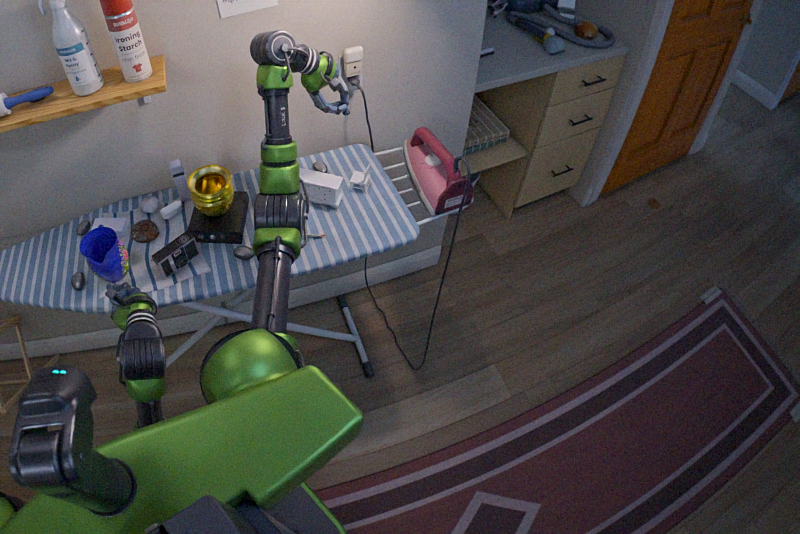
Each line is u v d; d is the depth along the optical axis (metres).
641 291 1.465
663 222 1.688
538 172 1.760
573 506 0.936
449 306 1.676
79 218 1.212
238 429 0.432
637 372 1.209
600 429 1.104
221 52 1.086
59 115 0.933
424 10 1.114
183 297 0.965
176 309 1.698
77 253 1.108
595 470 1.001
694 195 1.744
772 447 0.752
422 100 1.294
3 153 1.134
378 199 1.105
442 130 1.385
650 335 1.304
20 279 1.056
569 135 1.661
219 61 1.100
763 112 2.035
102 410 1.535
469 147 1.745
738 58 1.551
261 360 0.513
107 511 0.357
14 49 0.975
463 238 1.931
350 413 0.427
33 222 1.298
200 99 1.154
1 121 0.936
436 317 1.651
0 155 1.136
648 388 1.145
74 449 0.305
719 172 1.798
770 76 1.996
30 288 1.029
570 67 1.421
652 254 1.580
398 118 1.318
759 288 1.230
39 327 1.641
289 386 0.465
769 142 1.827
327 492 1.194
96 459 0.357
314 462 0.395
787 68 1.839
